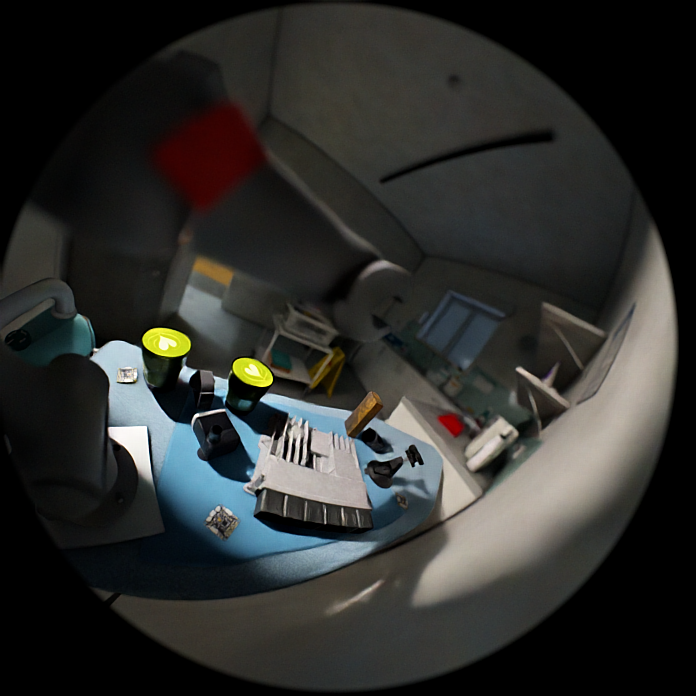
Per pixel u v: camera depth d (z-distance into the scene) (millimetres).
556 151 399
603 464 59
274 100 1267
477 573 91
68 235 356
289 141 1955
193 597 62
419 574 177
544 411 683
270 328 3006
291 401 452
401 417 934
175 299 1509
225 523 149
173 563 79
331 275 109
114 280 651
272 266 87
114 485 86
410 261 3815
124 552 55
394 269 131
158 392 234
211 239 61
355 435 456
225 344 1902
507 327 2057
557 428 343
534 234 1219
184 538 108
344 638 65
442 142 1071
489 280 2453
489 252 2131
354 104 1077
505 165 850
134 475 114
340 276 118
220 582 90
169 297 1333
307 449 321
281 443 289
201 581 80
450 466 632
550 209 834
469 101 533
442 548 248
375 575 286
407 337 3557
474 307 2730
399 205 2666
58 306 106
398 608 99
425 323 3319
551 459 213
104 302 667
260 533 164
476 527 238
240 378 279
